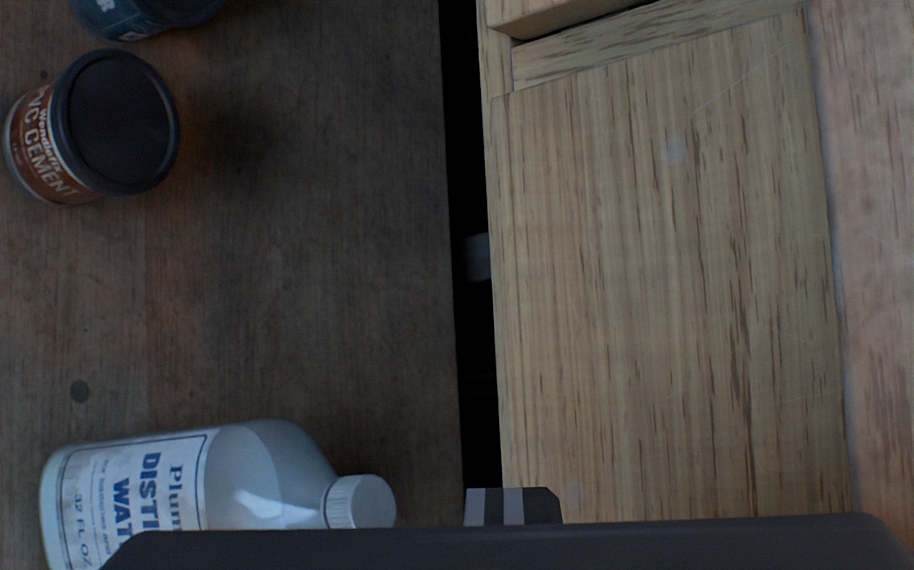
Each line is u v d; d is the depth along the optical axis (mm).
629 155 358
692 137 346
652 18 374
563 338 366
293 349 949
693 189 344
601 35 384
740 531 165
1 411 773
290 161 973
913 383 244
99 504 736
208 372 891
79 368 818
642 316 350
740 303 332
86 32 856
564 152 371
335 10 1029
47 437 794
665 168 350
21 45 818
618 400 353
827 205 260
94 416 820
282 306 947
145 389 852
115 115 780
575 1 376
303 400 949
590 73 368
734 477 329
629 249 355
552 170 373
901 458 244
